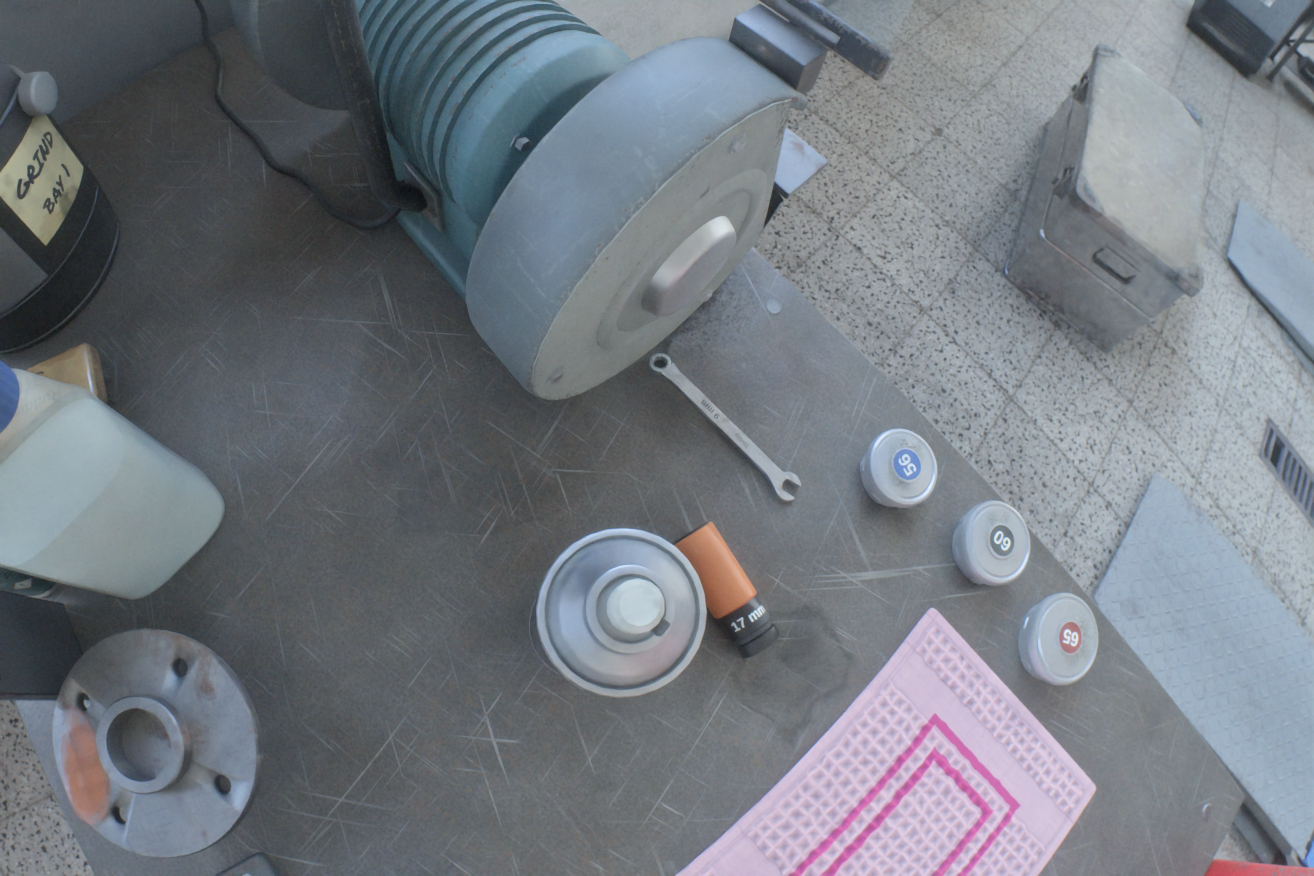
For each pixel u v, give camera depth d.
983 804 0.273
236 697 0.308
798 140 0.404
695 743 0.327
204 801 0.275
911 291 1.430
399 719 0.346
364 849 0.302
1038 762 0.279
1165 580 0.939
